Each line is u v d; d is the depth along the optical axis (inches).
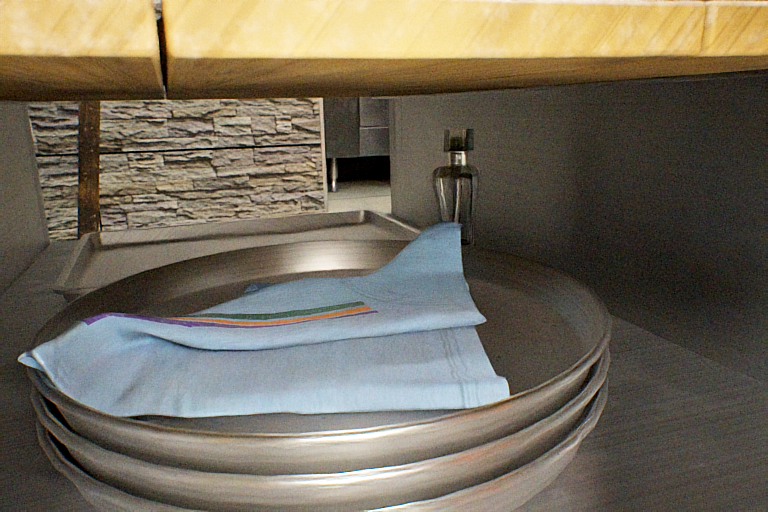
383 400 11.77
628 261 20.14
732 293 16.51
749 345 16.19
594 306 14.72
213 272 20.33
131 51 5.95
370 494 9.64
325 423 11.44
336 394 11.88
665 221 18.45
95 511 11.55
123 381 12.88
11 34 5.60
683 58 8.70
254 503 9.64
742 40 8.37
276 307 16.68
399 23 6.75
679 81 17.31
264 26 6.29
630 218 19.84
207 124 63.78
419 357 14.04
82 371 12.73
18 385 16.96
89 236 32.13
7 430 14.60
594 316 14.46
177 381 12.68
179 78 10.25
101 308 16.66
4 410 15.58
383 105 107.81
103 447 10.69
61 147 59.85
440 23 6.90
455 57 7.12
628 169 19.70
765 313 15.66
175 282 19.31
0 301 24.65
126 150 61.78
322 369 13.55
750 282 15.96
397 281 19.64
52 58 6.13
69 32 5.74
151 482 9.98
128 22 5.88
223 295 19.40
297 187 68.38
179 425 11.55
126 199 62.76
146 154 62.45
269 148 66.41
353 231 35.72
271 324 15.60
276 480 9.23
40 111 58.63
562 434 11.75
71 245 34.47
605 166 20.72
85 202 58.43
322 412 11.72
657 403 14.99
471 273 20.30
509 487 10.28
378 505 9.81
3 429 14.65
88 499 11.50
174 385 12.52
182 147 63.46
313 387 12.33
